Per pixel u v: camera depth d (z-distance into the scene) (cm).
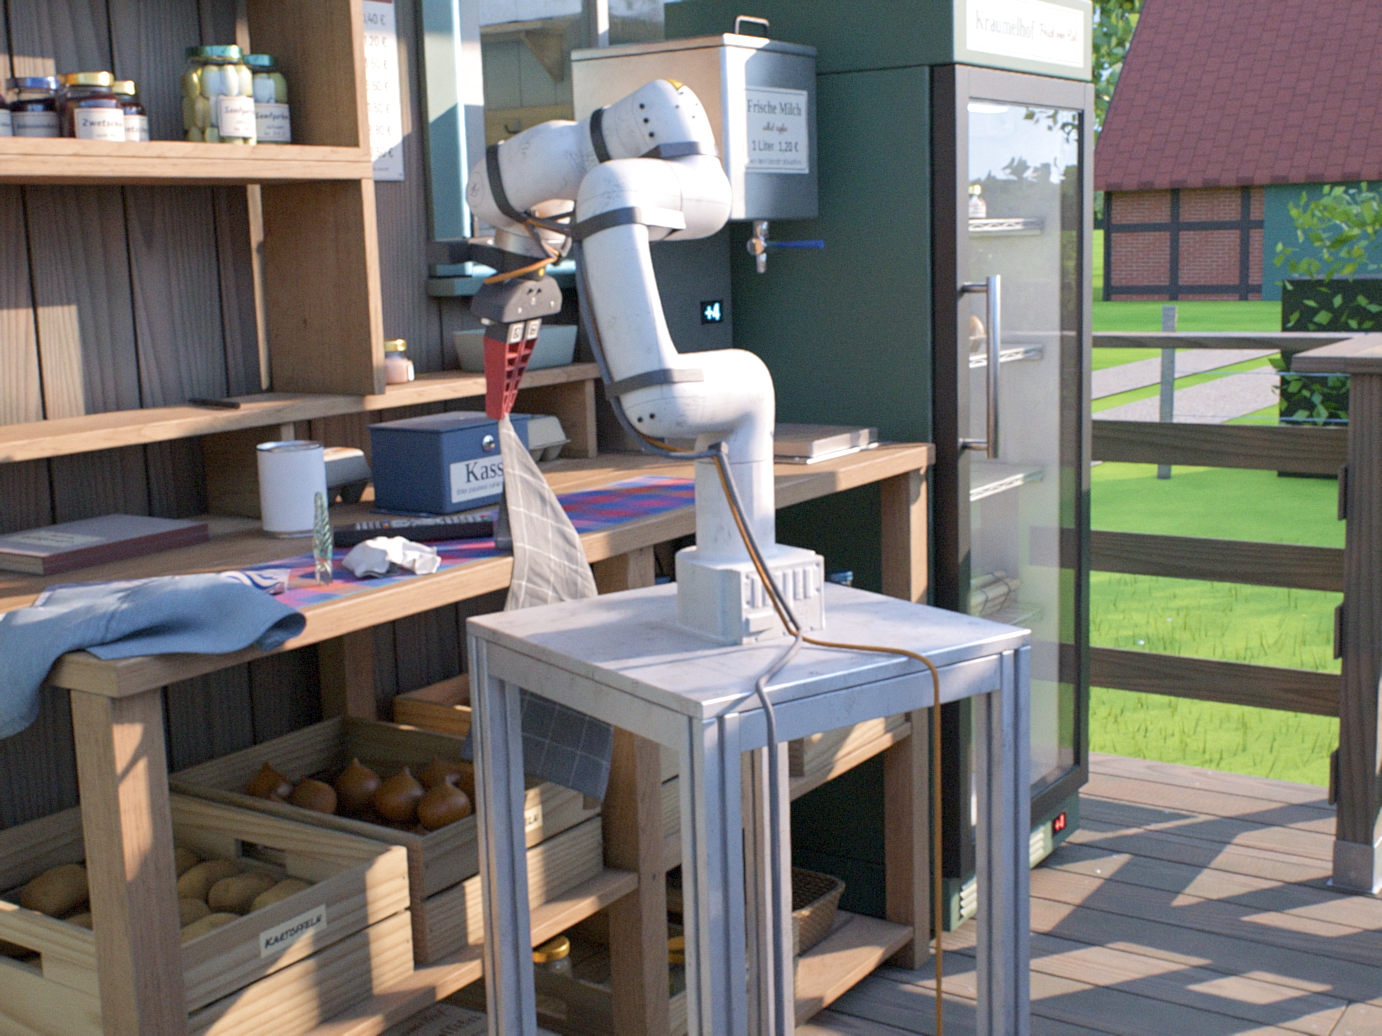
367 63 251.8
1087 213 323.0
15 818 211.7
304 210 230.6
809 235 292.5
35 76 207.1
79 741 153.8
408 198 261.7
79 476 216.1
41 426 202.6
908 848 287.7
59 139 186.0
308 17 224.6
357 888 183.7
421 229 264.5
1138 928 305.1
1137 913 311.8
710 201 170.4
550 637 173.5
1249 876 328.4
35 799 213.9
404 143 260.2
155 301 224.0
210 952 167.4
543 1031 228.3
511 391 197.6
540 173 177.5
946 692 164.5
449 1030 228.5
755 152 265.3
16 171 181.9
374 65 253.0
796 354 297.6
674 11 300.8
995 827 171.9
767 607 168.8
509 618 182.7
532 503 197.2
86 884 199.3
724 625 168.8
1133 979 284.8
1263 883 324.0
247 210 235.7
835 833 308.5
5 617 162.5
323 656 247.9
